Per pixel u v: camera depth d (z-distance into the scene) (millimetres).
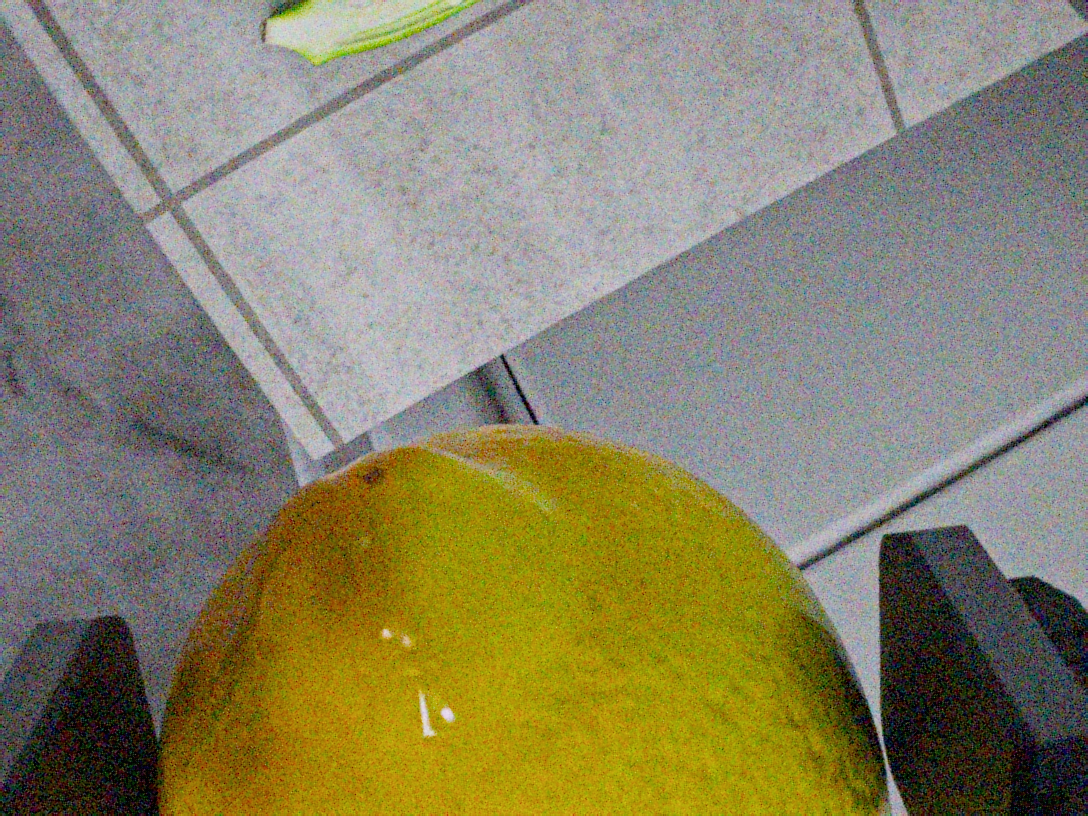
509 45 403
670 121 431
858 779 113
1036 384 471
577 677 100
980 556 112
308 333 440
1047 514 436
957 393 484
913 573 110
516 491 104
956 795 102
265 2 376
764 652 107
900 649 117
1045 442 454
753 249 578
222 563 1504
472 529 98
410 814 98
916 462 472
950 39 439
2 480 1373
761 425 513
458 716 97
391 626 95
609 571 104
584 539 106
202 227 410
